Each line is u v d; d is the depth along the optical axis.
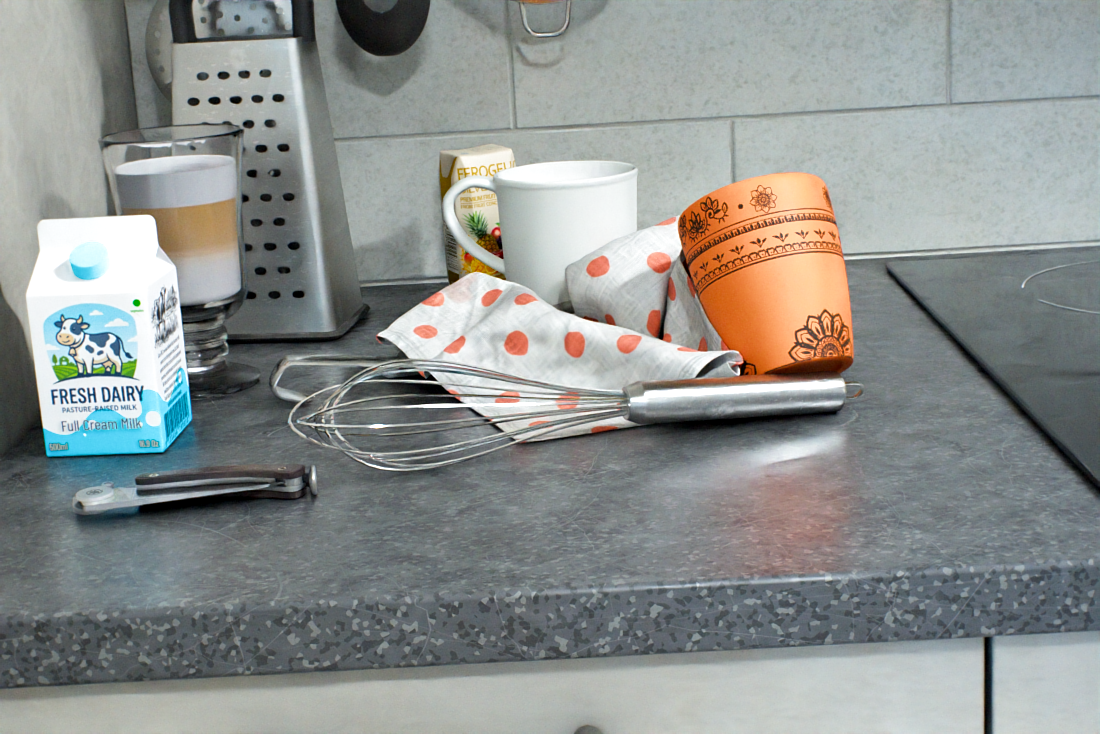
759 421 0.896
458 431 0.909
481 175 1.175
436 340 0.985
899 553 0.706
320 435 0.833
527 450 0.870
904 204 1.271
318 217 1.111
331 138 1.151
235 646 0.696
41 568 0.746
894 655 0.718
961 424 0.871
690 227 0.918
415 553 0.738
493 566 0.718
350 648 0.696
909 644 0.717
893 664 0.719
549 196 1.059
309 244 1.112
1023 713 0.725
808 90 1.251
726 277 0.901
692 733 0.727
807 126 1.258
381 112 1.255
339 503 0.807
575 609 0.692
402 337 0.984
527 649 0.696
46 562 0.752
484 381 0.959
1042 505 0.751
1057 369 0.940
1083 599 0.691
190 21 1.122
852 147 1.261
